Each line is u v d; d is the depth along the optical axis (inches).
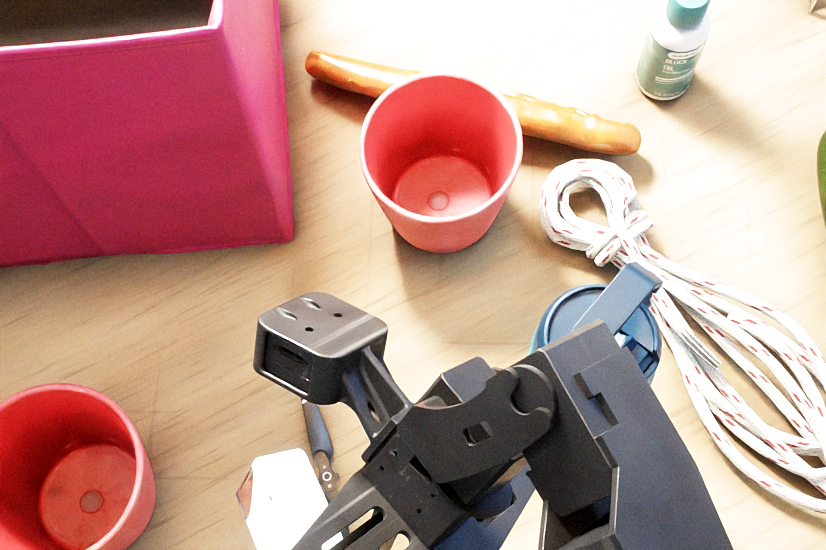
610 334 18.30
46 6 35.71
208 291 32.98
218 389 32.01
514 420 17.46
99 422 29.93
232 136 27.18
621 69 34.92
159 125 26.26
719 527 17.57
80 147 27.01
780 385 31.56
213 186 29.48
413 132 32.62
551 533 17.41
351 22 35.76
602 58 35.06
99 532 30.51
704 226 33.16
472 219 29.75
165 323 32.70
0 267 33.42
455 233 30.66
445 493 19.13
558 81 34.85
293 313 20.76
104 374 32.26
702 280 31.61
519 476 22.29
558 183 32.63
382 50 35.40
